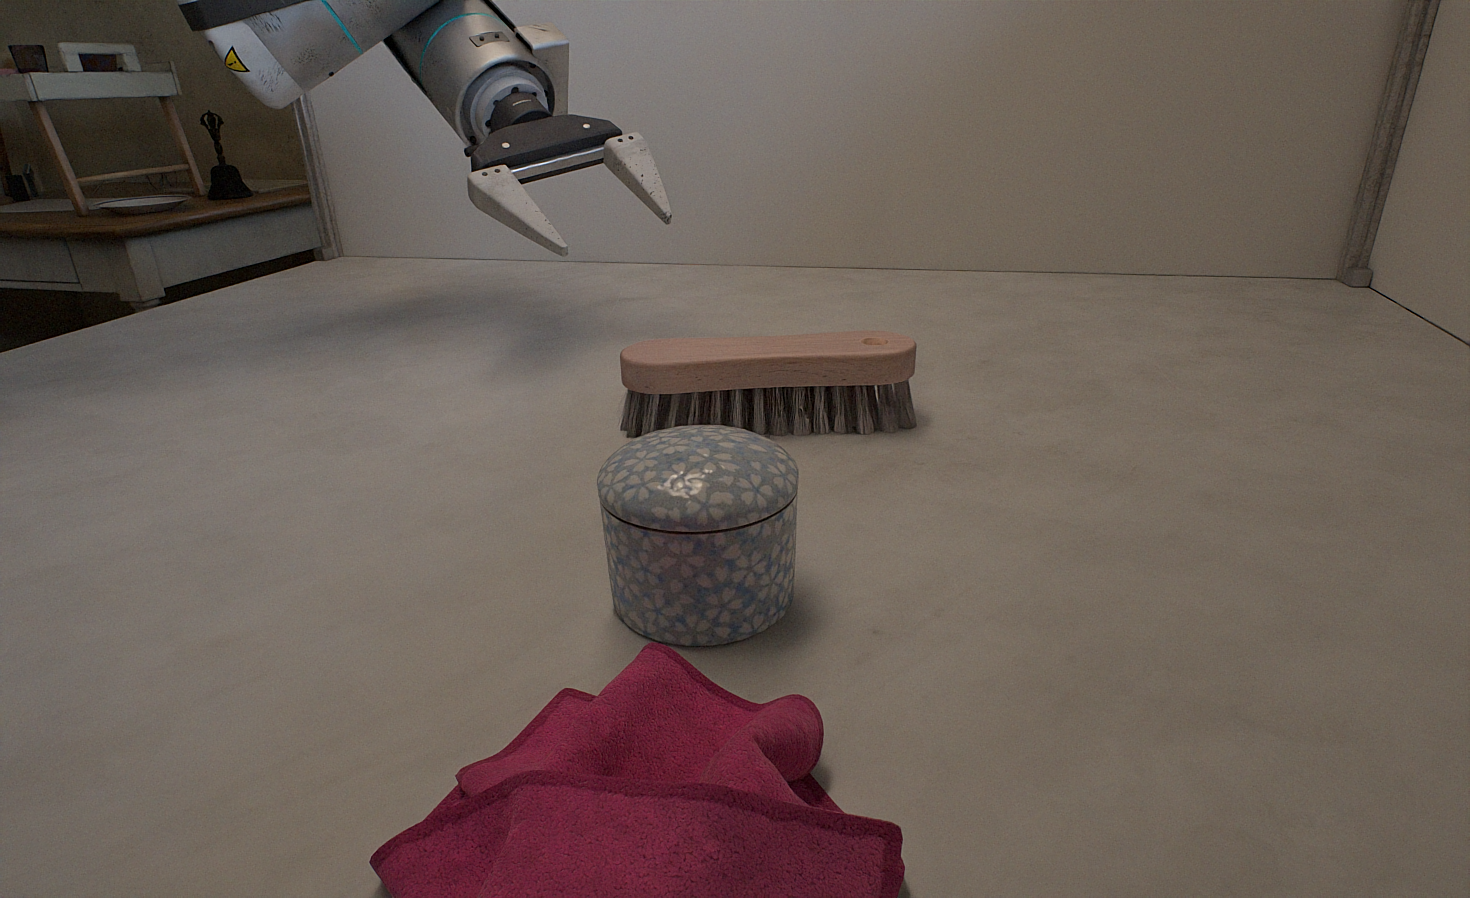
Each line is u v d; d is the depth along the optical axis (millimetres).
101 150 2353
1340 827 274
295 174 2208
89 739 330
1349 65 861
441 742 322
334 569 441
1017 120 959
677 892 218
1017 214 997
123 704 348
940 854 269
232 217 1832
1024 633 372
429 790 301
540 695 345
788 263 1092
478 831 256
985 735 316
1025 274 1009
